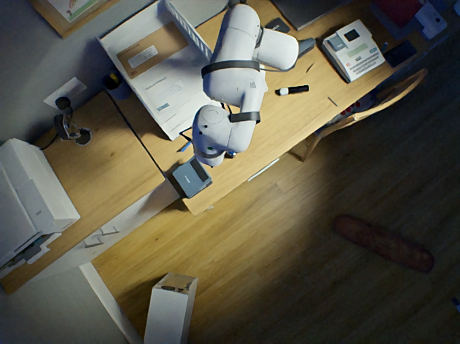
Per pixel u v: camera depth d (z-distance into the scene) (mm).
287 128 1038
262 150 1029
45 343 1020
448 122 1798
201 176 953
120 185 1017
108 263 1705
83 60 890
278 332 1650
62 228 952
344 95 1052
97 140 1038
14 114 876
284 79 1061
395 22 1056
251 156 1027
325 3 1077
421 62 1851
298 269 1694
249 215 1735
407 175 1757
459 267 1682
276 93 1055
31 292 1133
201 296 1679
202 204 1007
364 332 1644
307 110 1046
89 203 1010
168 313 1324
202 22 1117
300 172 1764
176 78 855
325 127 1320
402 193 1744
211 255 1708
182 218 1735
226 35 518
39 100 906
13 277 978
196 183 961
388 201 1738
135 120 1046
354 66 1010
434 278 1677
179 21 856
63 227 952
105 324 1459
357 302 1667
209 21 1093
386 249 1649
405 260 1642
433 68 1846
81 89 993
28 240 837
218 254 1708
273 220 1730
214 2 1050
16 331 930
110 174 1023
